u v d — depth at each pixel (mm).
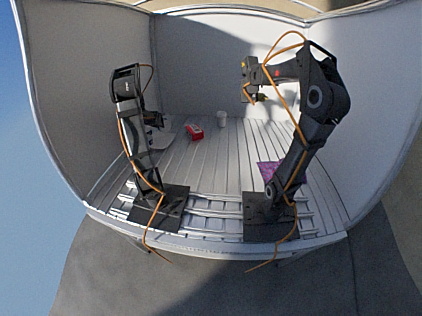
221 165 644
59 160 294
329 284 514
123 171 603
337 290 403
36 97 143
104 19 306
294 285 651
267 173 591
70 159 368
